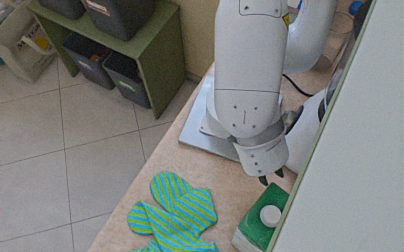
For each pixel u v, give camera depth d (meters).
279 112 0.428
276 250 0.134
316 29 0.481
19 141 1.742
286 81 0.823
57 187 1.619
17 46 1.709
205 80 0.813
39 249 1.478
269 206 0.469
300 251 0.134
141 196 0.686
